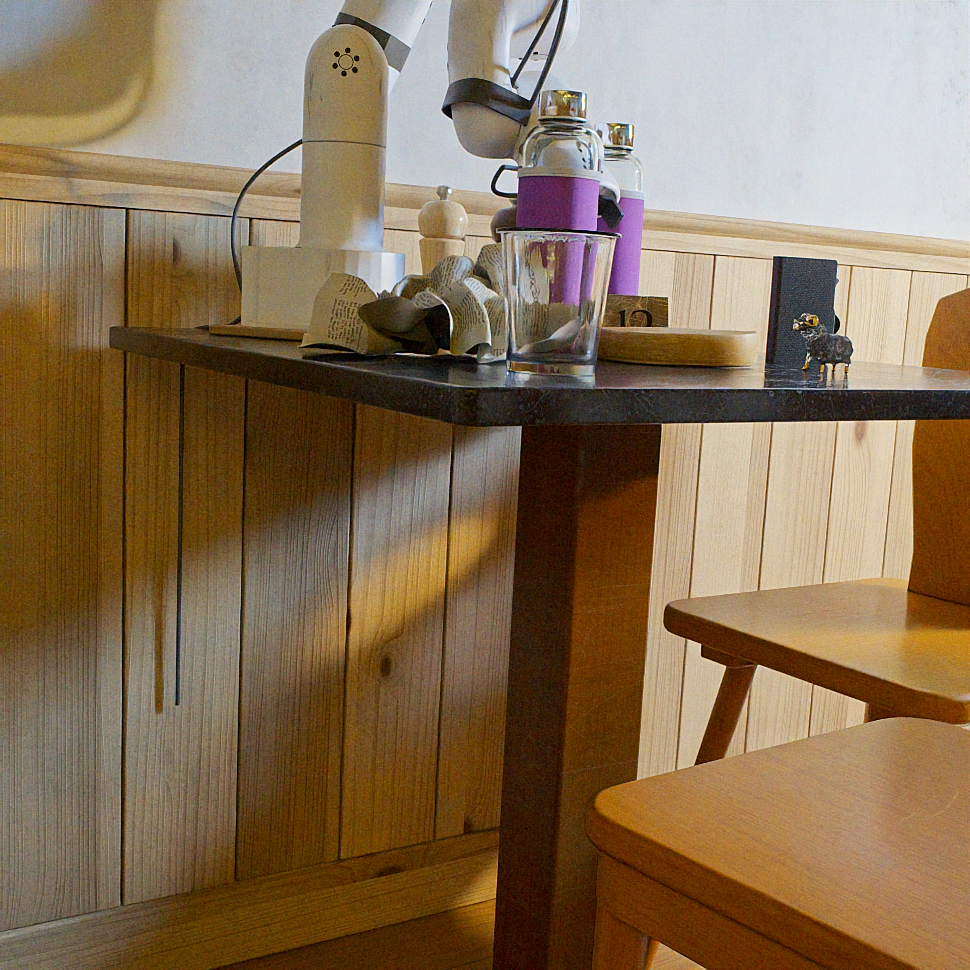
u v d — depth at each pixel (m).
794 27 1.765
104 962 1.412
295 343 1.093
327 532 1.484
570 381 0.776
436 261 1.313
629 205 1.224
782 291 1.177
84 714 1.363
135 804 1.409
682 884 0.797
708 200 1.731
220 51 1.347
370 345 0.902
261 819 1.496
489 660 1.634
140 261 1.320
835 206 1.860
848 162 1.860
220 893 1.475
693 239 1.698
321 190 1.173
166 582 1.388
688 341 1.020
